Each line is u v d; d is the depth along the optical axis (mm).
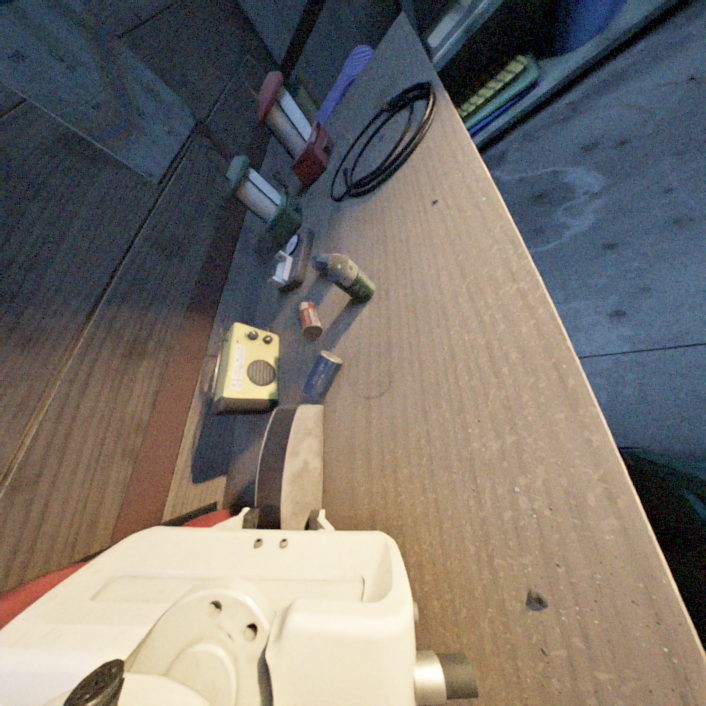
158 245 378
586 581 81
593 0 604
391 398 174
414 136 242
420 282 184
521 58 753
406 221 218
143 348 330
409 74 300
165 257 384
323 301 297
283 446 168
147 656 63
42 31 295
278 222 448
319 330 266
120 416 292
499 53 876
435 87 245
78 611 70
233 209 537
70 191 293
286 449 163
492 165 926
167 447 327
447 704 99
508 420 114
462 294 153
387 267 220
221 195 517
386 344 194
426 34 776
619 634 72
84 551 240
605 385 524
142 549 102
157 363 342
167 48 471
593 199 636
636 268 535
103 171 330
